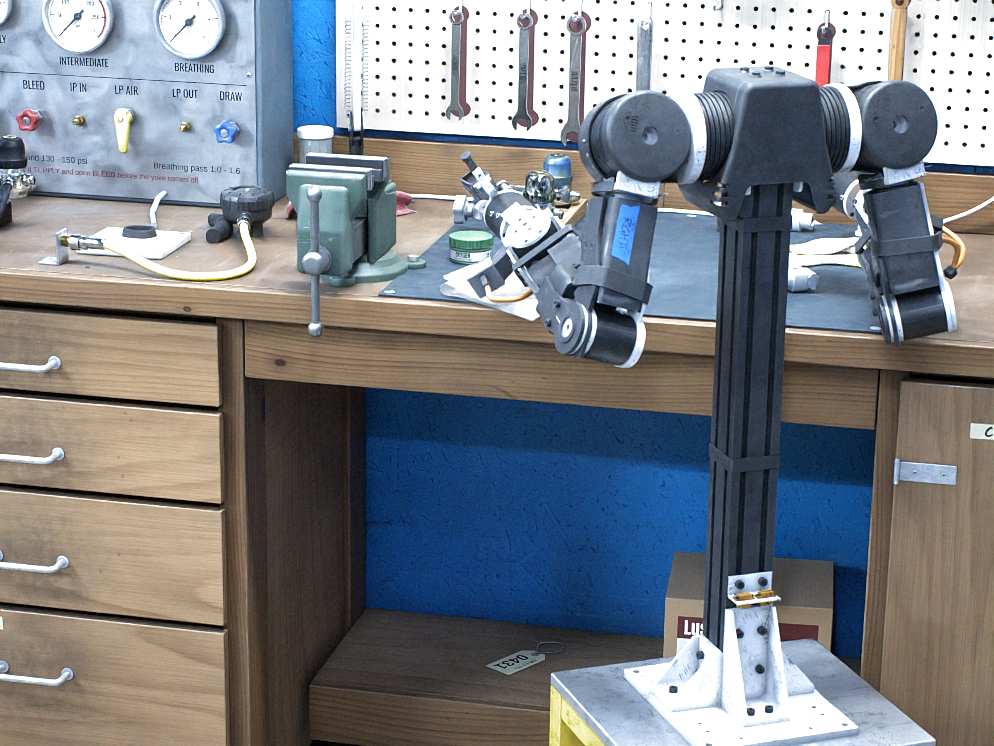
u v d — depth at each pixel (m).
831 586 3.457
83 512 3.189
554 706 2.944
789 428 3.560
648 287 2.595
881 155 2.672
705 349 2.916
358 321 3.010
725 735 2.759
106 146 3.481
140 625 3.219
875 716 2.838
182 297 3.056
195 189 3.468
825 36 3.356
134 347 3.103
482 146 3.519
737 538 2.790
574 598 3.719
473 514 3.718
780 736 2.759
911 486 2.916
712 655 2.815
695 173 2.615
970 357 2.844
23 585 3.243
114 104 3.459
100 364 3.121
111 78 3.449
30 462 3.143
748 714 2.798
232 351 3.094
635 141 2.573
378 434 3.716
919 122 2.686
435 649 3.640
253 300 3.034
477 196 2.876
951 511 2.914
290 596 3.421
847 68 3.362
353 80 3.468
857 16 3.338
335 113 3.582
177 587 3.189
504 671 3.559
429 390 3.047
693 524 3.639
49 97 3.479
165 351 3.094
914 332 2.731
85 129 3.481
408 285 3.054
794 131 2.625
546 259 2.700
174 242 3.221
